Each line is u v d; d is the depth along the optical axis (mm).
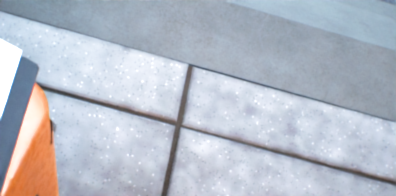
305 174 1202
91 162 1131
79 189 1109
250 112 1230
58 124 1145
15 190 761
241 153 1192
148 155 1156
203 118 1207
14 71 70
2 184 60
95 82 1188
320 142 1234
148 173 1144
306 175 1202
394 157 1253
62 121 1149
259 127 1222
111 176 1129
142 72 1214
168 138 1176
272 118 1234
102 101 1180
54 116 1149
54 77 1176
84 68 1194
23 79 71
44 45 1196
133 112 1187
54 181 943
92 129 1154
